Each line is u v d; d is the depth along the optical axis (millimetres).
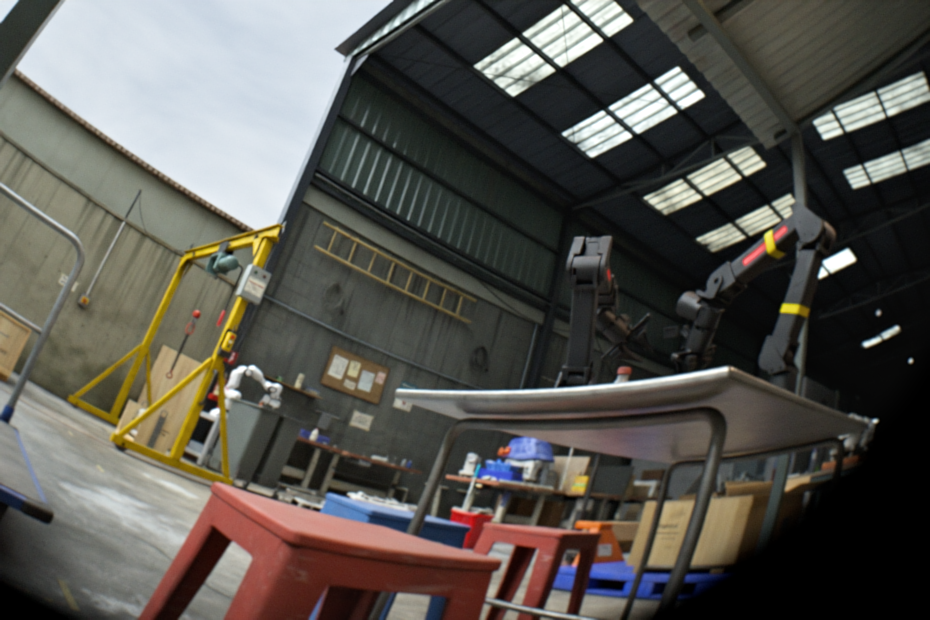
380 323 7636
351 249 7953
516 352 8589
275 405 5911
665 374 10227
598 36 8242
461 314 8398
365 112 9128
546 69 8845
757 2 2159
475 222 9327
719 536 1482
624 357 1281
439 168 9436
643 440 983
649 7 2314
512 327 8782
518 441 6037
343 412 6694
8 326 3759
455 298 8478
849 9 2042
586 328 1135
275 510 522
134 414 4444
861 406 17539
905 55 2036
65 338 5390
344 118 8779
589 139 9583
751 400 623
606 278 1183
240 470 4046
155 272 6373
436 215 8968
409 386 7362
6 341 3684
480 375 8039
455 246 8920
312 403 6555
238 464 4072
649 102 8810
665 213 10454
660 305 11093
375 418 6865
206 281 6665
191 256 6162
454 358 7960
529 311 9074
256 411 4445
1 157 5921
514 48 8766
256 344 6597
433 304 8123
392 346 7553
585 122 9355
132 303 6037
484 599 424
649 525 1823
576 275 1180
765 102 2362
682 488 7131
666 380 631
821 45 2186
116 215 6420
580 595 1034
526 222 9962
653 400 673
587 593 1685
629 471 6057
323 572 397
